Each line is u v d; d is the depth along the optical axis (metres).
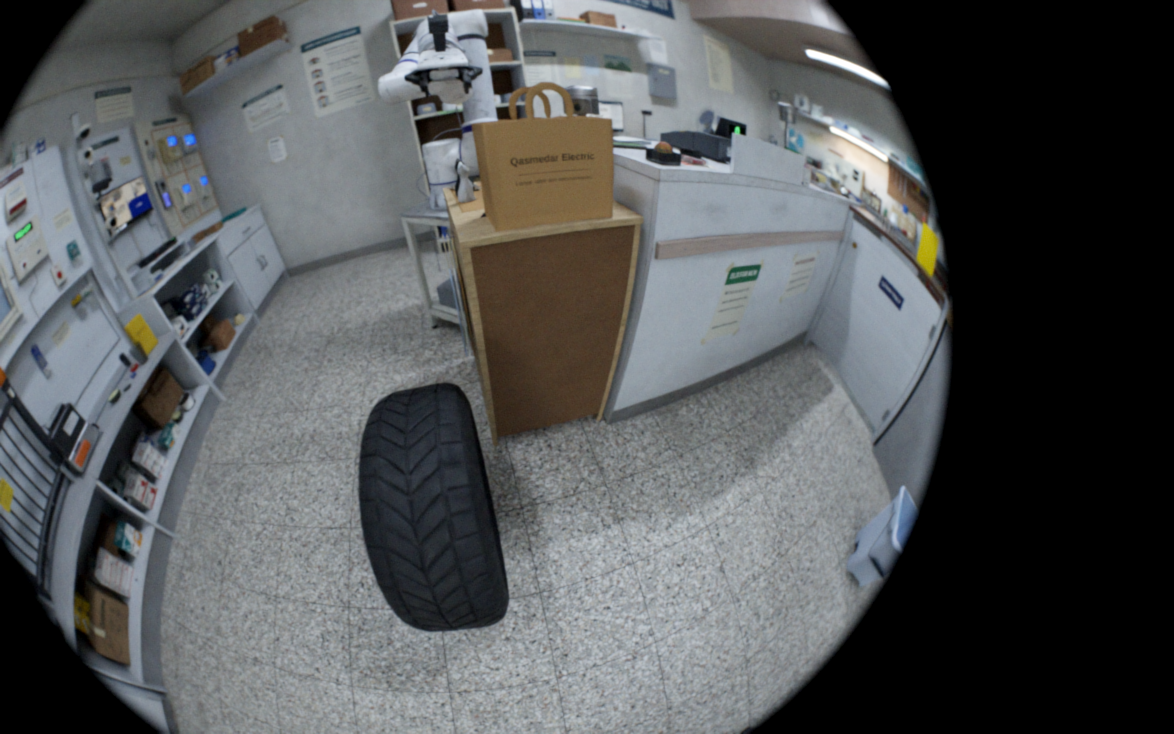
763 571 0.420
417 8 1.279
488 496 0.873
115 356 1.058
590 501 0.865
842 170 0.934
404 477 0.446
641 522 0.756
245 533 0.892
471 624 0.388
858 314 0.559
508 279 0.679
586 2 1.384
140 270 1.242
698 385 1.024
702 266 0.665
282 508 0.989
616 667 0.407
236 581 0.717
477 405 1.273
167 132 1.362
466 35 0.819
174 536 0.811
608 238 0.633
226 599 0.644
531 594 0.672
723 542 0.584
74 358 0.727
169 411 1.244
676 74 1.735
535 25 1.473
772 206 0.542
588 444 1.032
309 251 2.658
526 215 0.601
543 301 0.725
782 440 0.735
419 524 0.402
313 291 2.398
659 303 0.730
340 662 0.520
